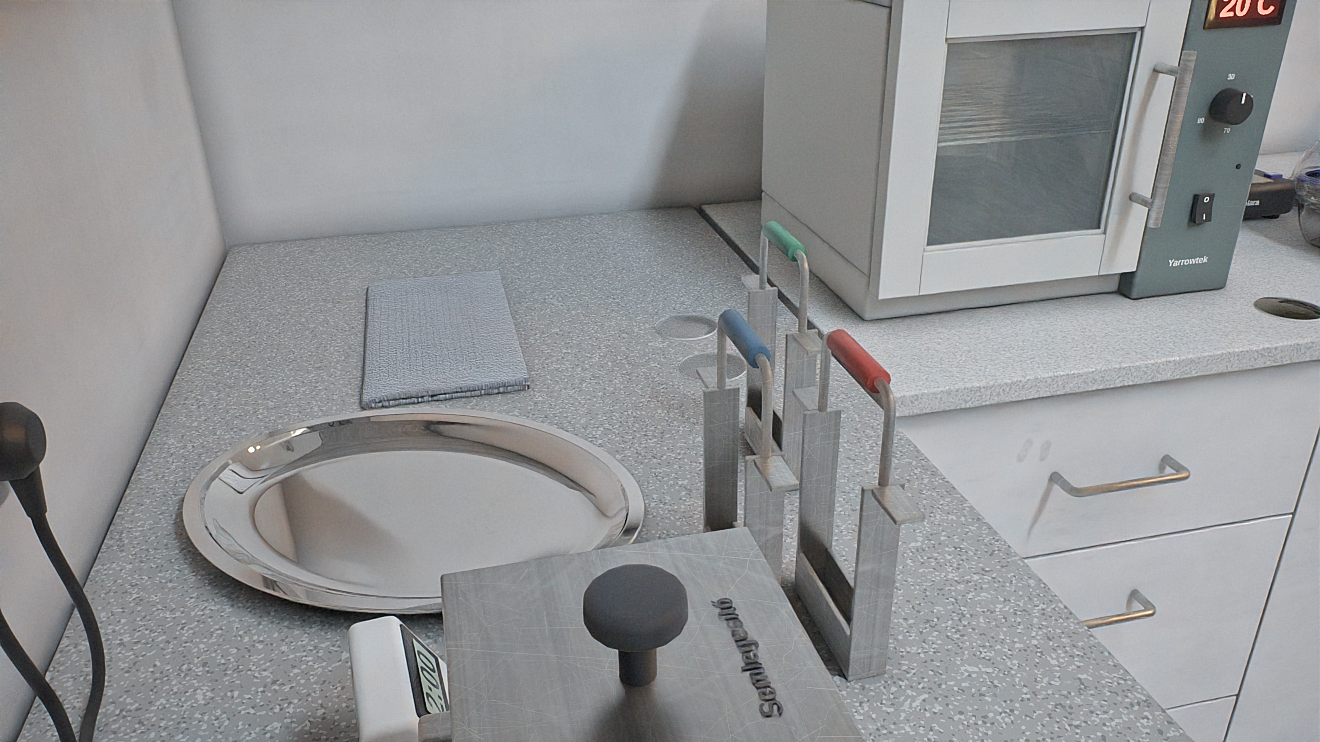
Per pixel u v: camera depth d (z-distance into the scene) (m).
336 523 0.742
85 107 0.836
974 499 1.008
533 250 1.284
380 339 1.021
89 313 0.784
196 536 0.696
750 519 0.578
